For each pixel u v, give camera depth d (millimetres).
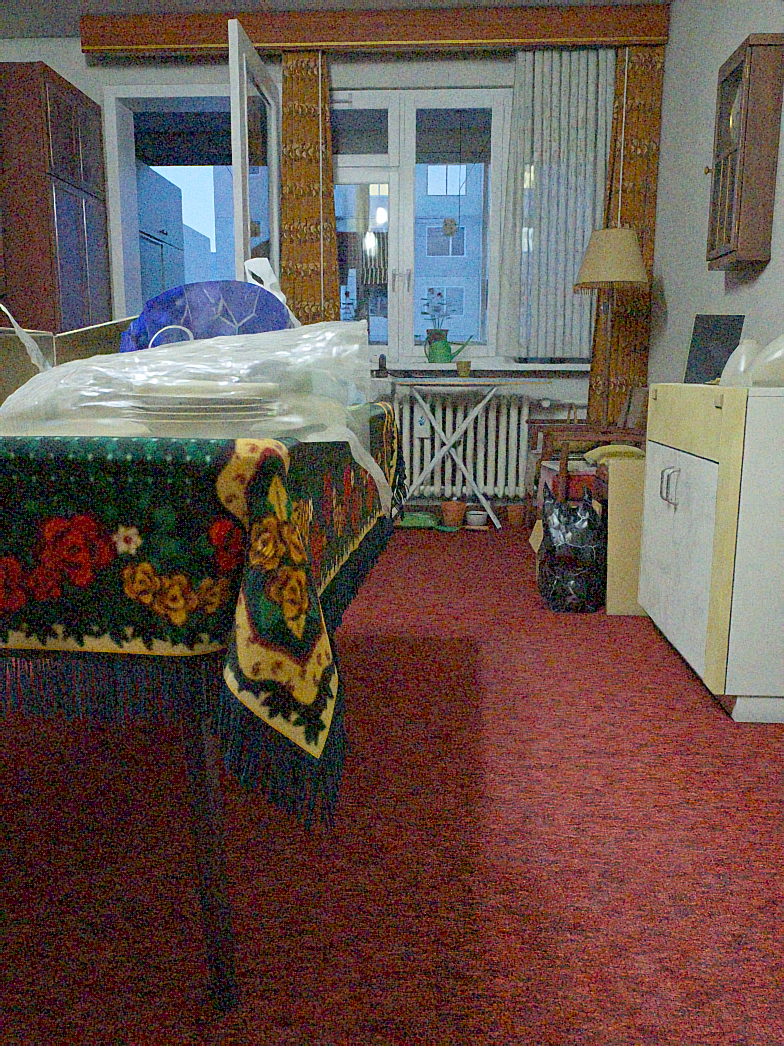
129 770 1811
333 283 4601
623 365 4563
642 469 2978
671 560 2459
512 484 4803
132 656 923
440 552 4010
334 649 2057
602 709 2149
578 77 4383
